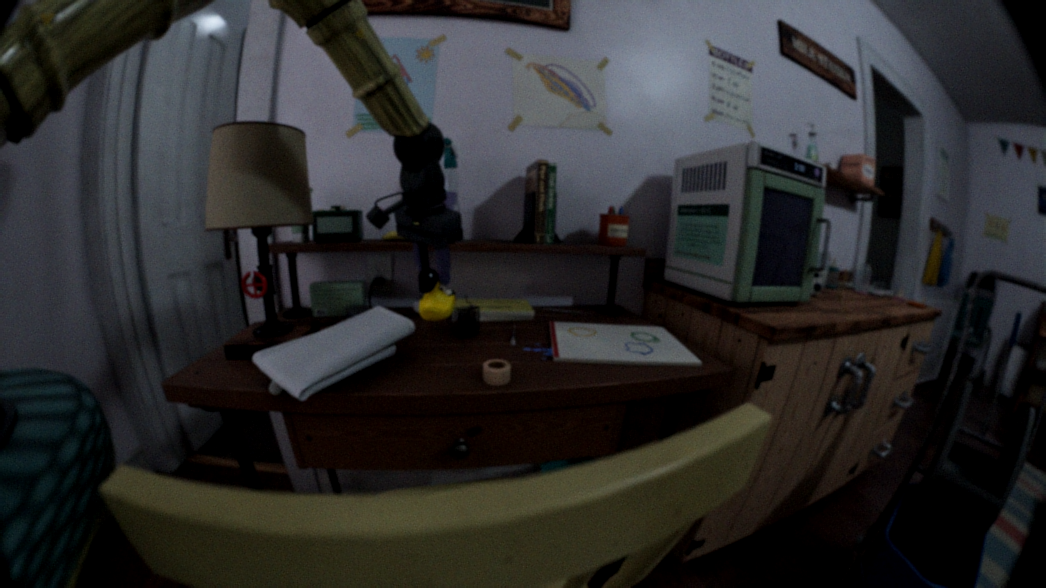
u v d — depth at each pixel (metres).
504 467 1.074
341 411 0.422
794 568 0.651
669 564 0.772
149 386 0.848
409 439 0.456
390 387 0.446
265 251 0.501
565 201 0.898
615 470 0.146
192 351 1.087
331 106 0.732
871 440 0.818
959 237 1.513
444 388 0.454
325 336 0.459
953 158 1.279
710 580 0.693
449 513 0.119
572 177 0.885
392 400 0.430
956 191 1.368
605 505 0.135
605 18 0.778
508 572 0.130
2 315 0.292
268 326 0.524
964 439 0.858
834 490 0.912
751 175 0.586
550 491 0.134
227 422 0.447
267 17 0.614
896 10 0.793
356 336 0.480
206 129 1.077
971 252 1.486
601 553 0.148
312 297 0.731
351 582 0.111
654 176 0.922
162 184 0.881
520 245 0.737
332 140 0.756
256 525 0.097
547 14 0.738
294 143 0.454
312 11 0.237
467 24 0.733
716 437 0.167
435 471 1.034
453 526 0.115
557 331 0.694
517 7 0.722
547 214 0.741
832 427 0.699
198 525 0.090
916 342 0.733
